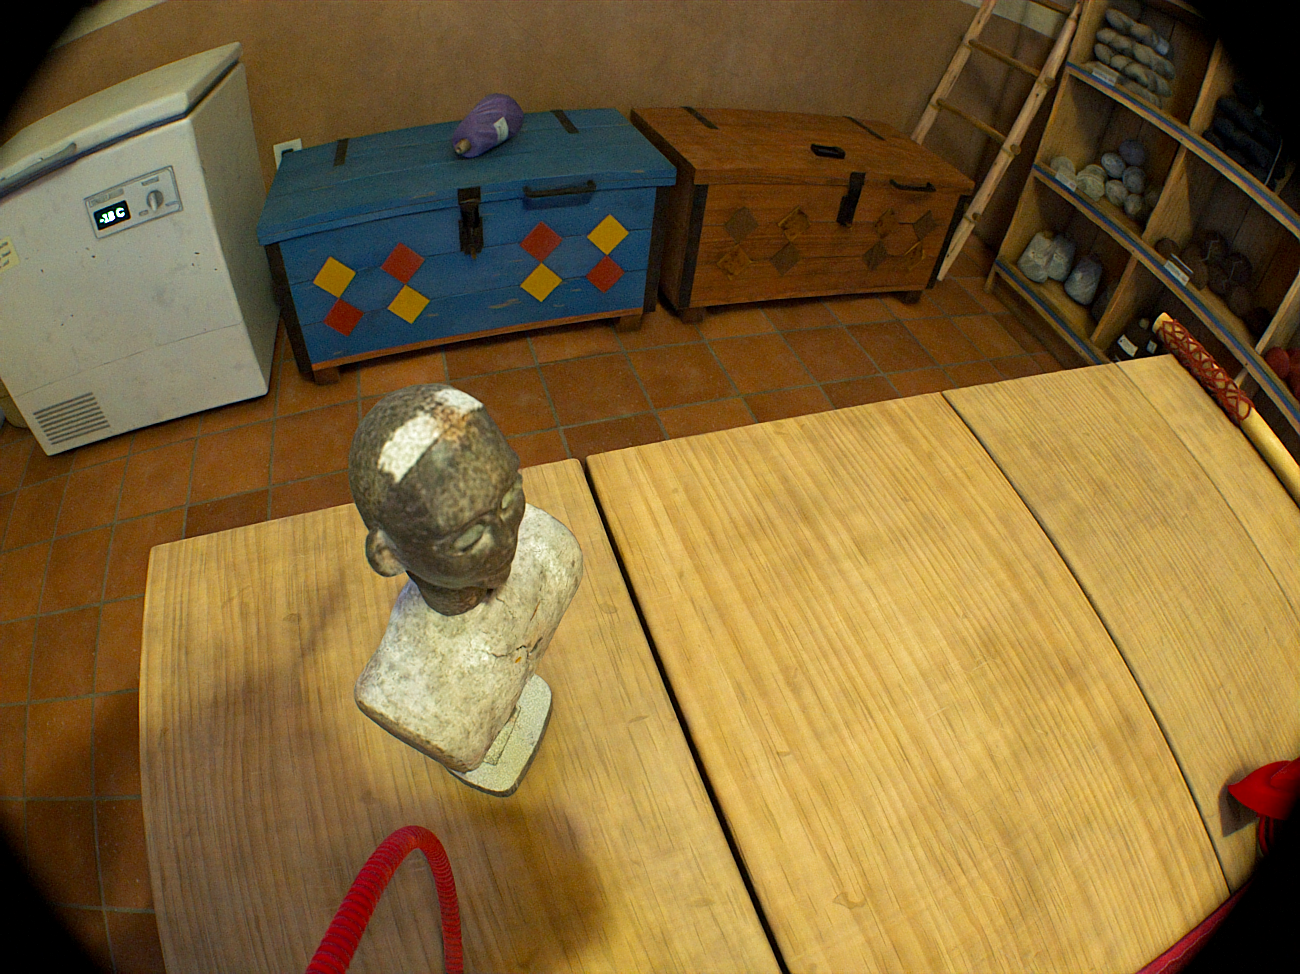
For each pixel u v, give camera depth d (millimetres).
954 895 173
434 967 150
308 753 191
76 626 965
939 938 162
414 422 99
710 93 1775
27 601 967
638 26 1537
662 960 160
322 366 1416
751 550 264
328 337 1364
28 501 1134
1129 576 269
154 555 230
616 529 266
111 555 1090
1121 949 147
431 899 165
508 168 1277
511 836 183
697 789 199
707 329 1722
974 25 1652
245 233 1259
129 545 1114
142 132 813
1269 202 881
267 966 137
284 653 213
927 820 192
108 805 758
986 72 1902
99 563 1071
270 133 1403
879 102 1937
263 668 208
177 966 126
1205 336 1461
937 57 1820
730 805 196
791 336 1741
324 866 166
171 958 128
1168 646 241
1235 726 209
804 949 163
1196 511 306
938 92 1874
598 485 280
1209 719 213
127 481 1221
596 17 1481
